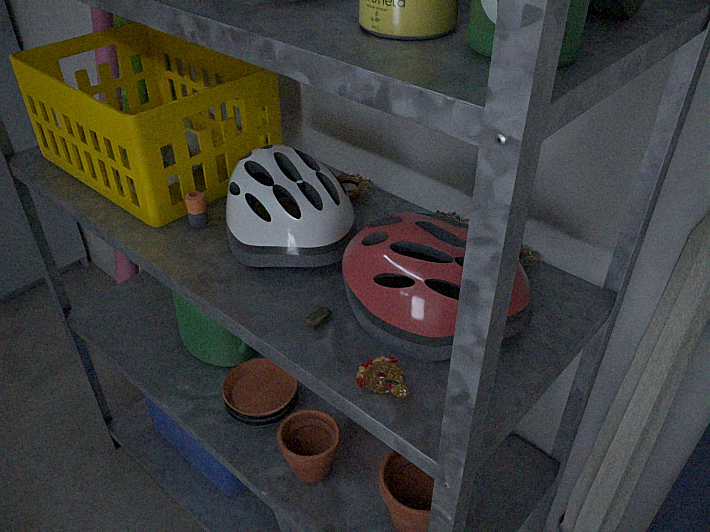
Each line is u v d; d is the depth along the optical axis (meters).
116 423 1.763
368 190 1.154
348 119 1.144
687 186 0.790
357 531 1.071
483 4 0.498
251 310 0.893
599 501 0.970
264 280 0.946
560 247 0.962
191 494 1.589
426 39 0.554
